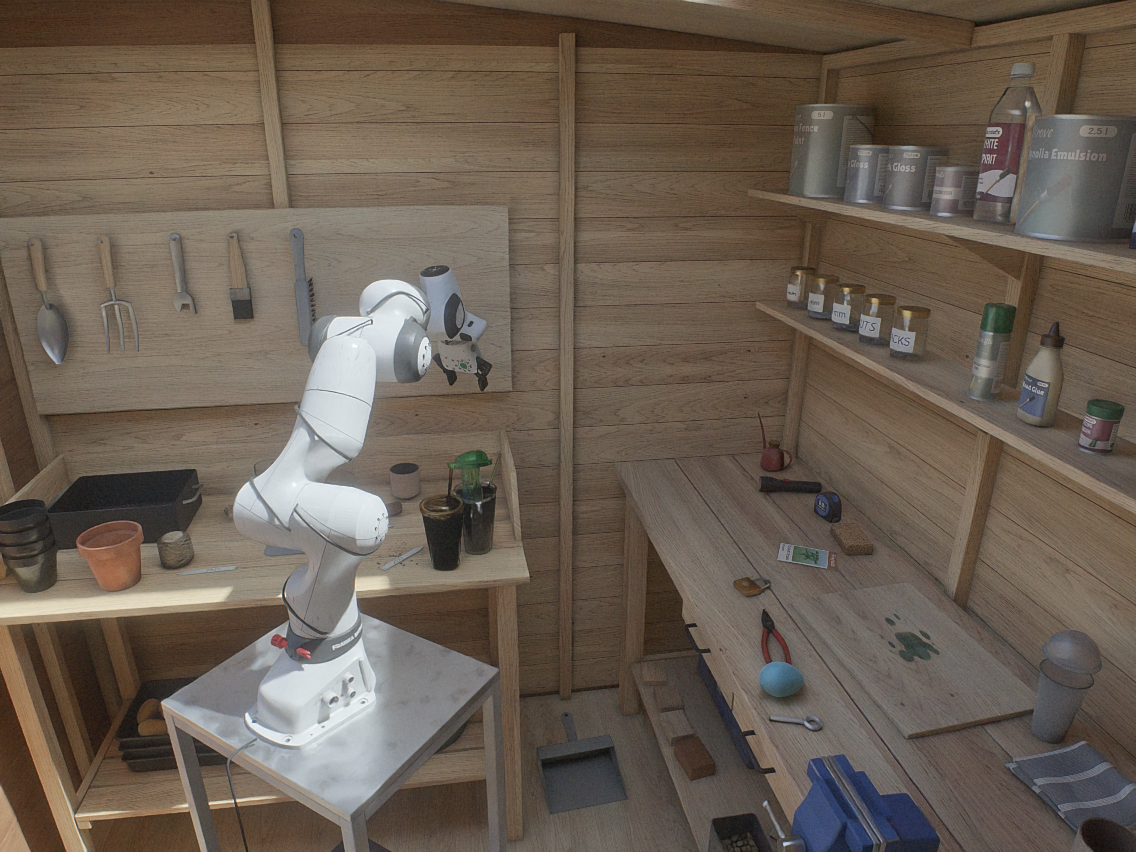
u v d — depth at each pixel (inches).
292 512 45.03
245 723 48.29
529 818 82.75
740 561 67.97
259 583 65.68
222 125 71.09
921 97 64.43
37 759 66.95
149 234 71.52
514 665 71.67
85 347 74.17
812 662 54.77
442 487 83.96
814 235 83.28
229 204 73.68
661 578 97.78
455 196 76.98
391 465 84.16
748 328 87.41
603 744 89.50
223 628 90.07
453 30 71.53
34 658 74.96
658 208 80.80
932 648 55.36
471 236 76.64
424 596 92.99
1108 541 48.14
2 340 72.74
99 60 67.39
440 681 52.37
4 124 67.84
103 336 74.09
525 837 80.42
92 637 86.20
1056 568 52.68
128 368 75.60
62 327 72.39
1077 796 42.28
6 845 67.29
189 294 73.68
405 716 49.13
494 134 75.47
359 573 67.36
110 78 68.06
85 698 84.92
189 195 72.77
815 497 80.04
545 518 91.88
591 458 90.03
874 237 73.17
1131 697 46.75
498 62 73.15
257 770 45.91
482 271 78.08
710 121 78.43
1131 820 40.59
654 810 83.78
